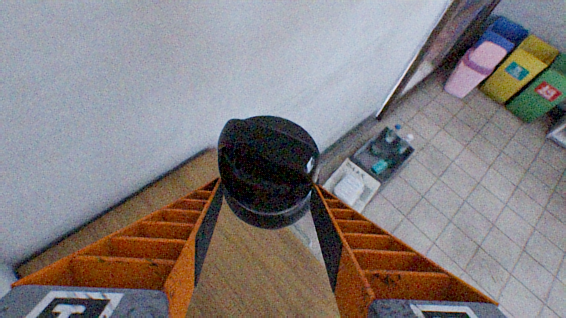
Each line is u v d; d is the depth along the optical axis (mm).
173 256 107
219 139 138
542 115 2415
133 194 684
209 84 600
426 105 2249
